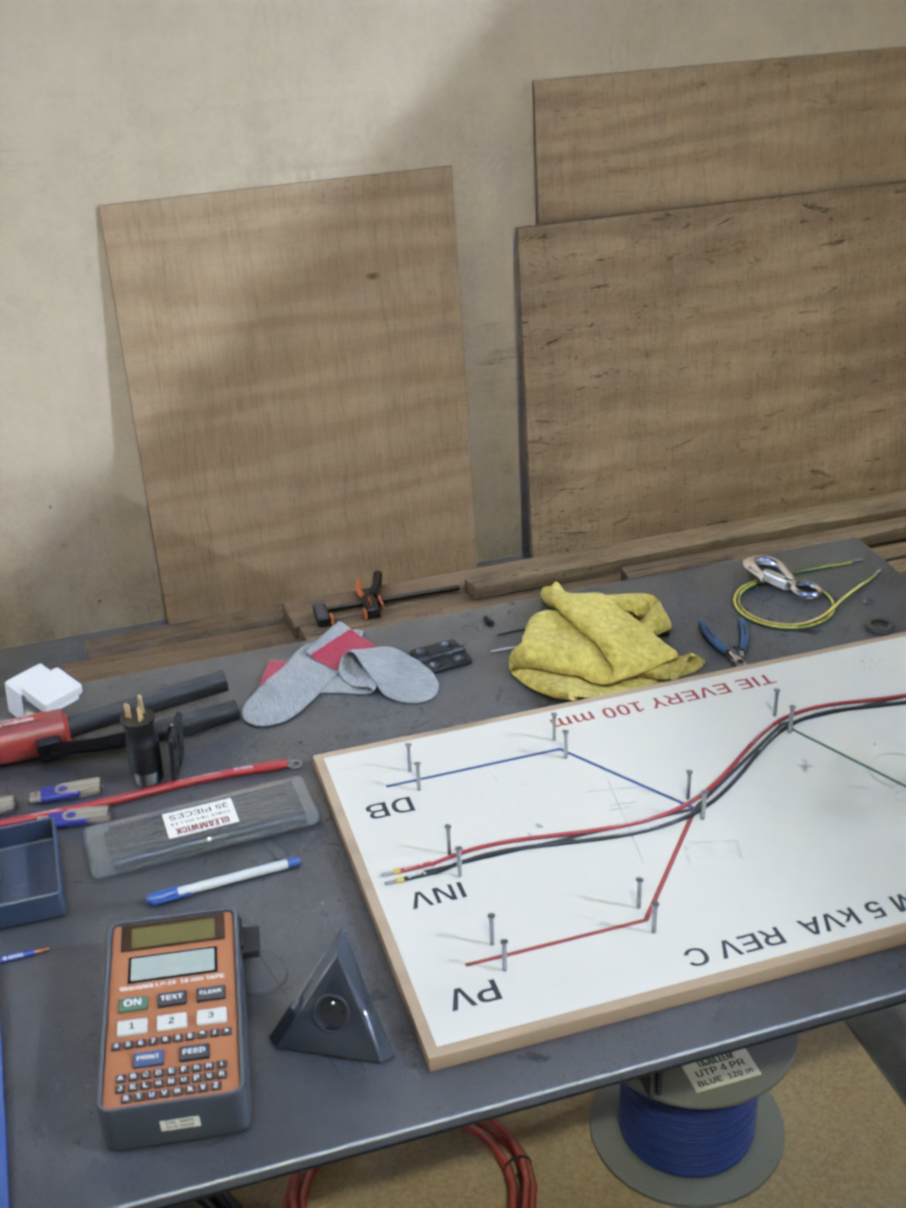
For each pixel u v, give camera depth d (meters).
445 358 3.418
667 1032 1.177
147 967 1.202
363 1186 1.903
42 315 3.136
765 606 1.769
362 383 3.383
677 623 1.742
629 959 1.229
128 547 3.464
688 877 1.317
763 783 1.435
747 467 3.744
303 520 3.478
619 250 3.399
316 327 3.296
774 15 3.300
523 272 3.351
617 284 3.432
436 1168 1.923
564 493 3.616
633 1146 1.918
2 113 2.914
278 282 3.229
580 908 1.287
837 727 1.513
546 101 3.224
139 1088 1.090
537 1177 1.904
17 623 3.473
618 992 1.196
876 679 1.589
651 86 3.280
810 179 3.489
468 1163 1.928
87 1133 1.109
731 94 3.343
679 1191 1.868
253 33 2.984
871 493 3.893
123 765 1.531
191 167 3.078
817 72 3.383
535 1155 1.935
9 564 3.393
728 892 1.297
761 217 3.472
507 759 1.487
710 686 1.590
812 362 3.675
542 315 3.408
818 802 1.405
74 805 1.459
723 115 3.358
